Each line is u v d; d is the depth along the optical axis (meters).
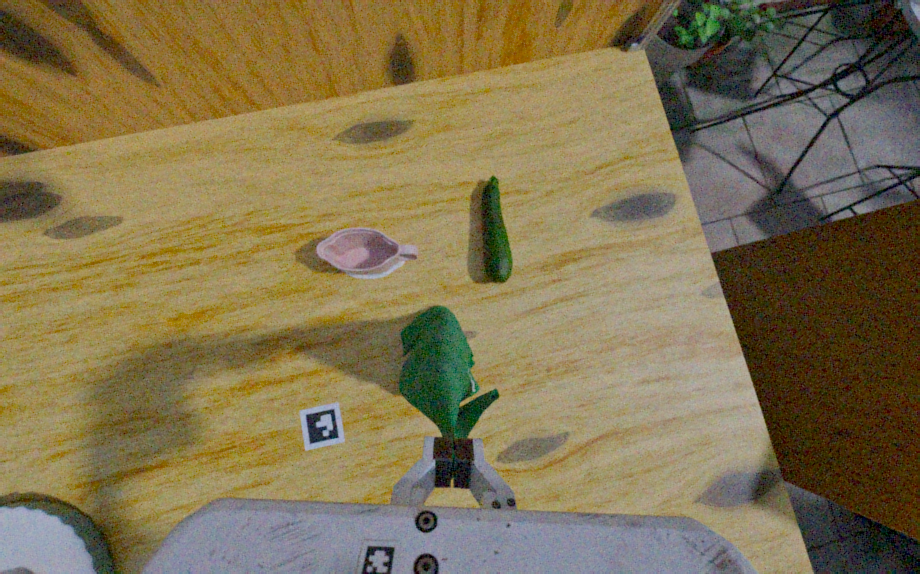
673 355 0.630
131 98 0.554
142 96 0.555
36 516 0.540
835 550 1.335
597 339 0.627
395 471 0.582
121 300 0.594
